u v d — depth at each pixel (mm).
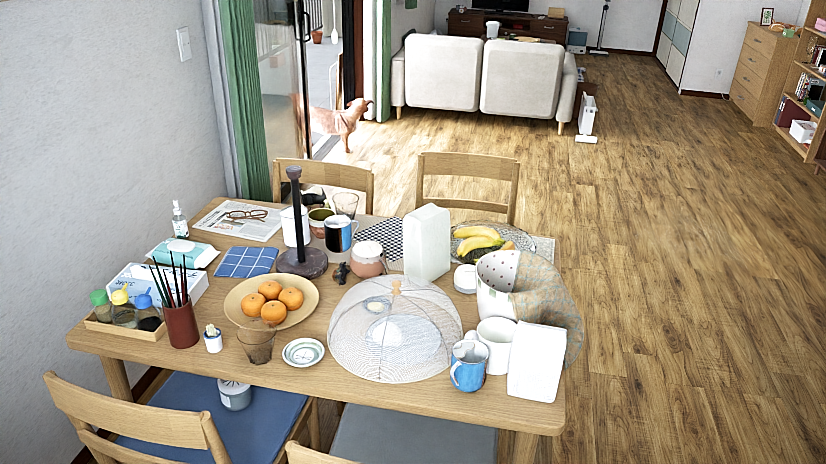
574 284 2834
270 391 1575
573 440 1999
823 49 4470
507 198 3637
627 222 3411
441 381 1275
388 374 1257
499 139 4539
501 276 1487
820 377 2291
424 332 1402
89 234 1752
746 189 3882
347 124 4059
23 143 1458
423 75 4559
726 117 5269
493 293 1317
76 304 1729
